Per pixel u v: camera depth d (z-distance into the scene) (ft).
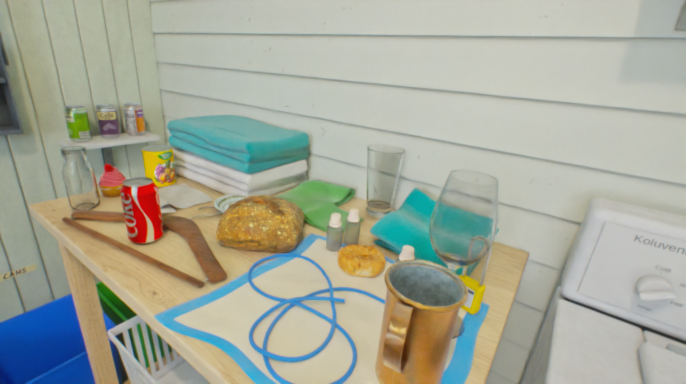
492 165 2.370
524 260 2.220
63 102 3.878
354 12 2.686
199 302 1.635
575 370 1.342
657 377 1.246
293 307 1.647
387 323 1.192
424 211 2.402
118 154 4.499
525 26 2.041
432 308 1.043
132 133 4.290
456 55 2.325
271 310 1.580
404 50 2.532
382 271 1.950
